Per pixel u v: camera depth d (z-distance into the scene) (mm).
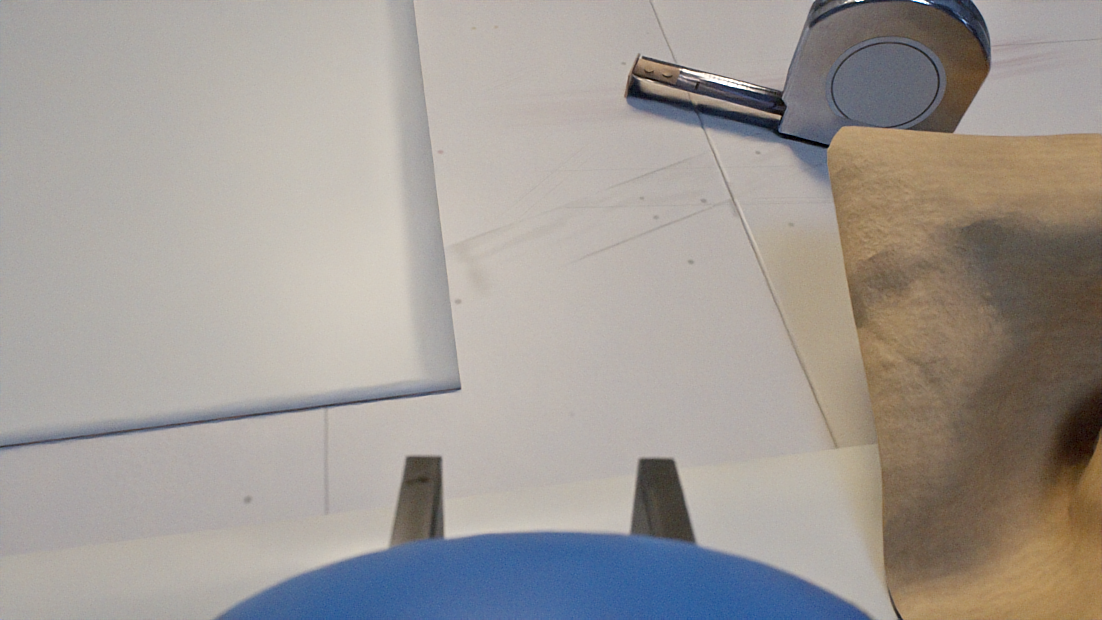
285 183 238
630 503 179
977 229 171
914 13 217
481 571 59
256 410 190
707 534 176
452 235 228
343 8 295
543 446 188
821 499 182
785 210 240
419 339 205
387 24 290
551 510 178
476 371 200
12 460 180
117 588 163
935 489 166
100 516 173
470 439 188
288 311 208
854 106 244
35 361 196
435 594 57
